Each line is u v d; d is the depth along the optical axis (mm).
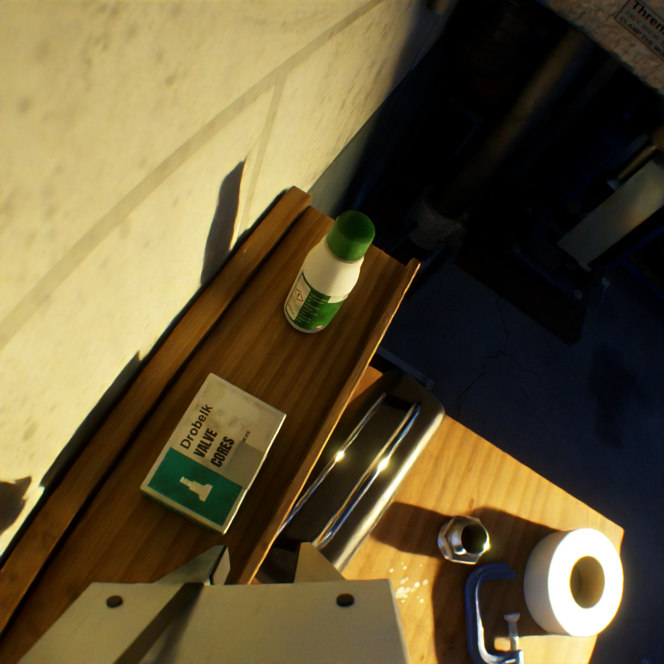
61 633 136
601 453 1929
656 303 2484
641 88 1989
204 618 149
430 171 1498
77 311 170
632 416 2075
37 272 130
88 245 152
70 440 239
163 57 122
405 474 481
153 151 152
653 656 1634
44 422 194
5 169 93
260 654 129
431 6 383
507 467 697
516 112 680
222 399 268
